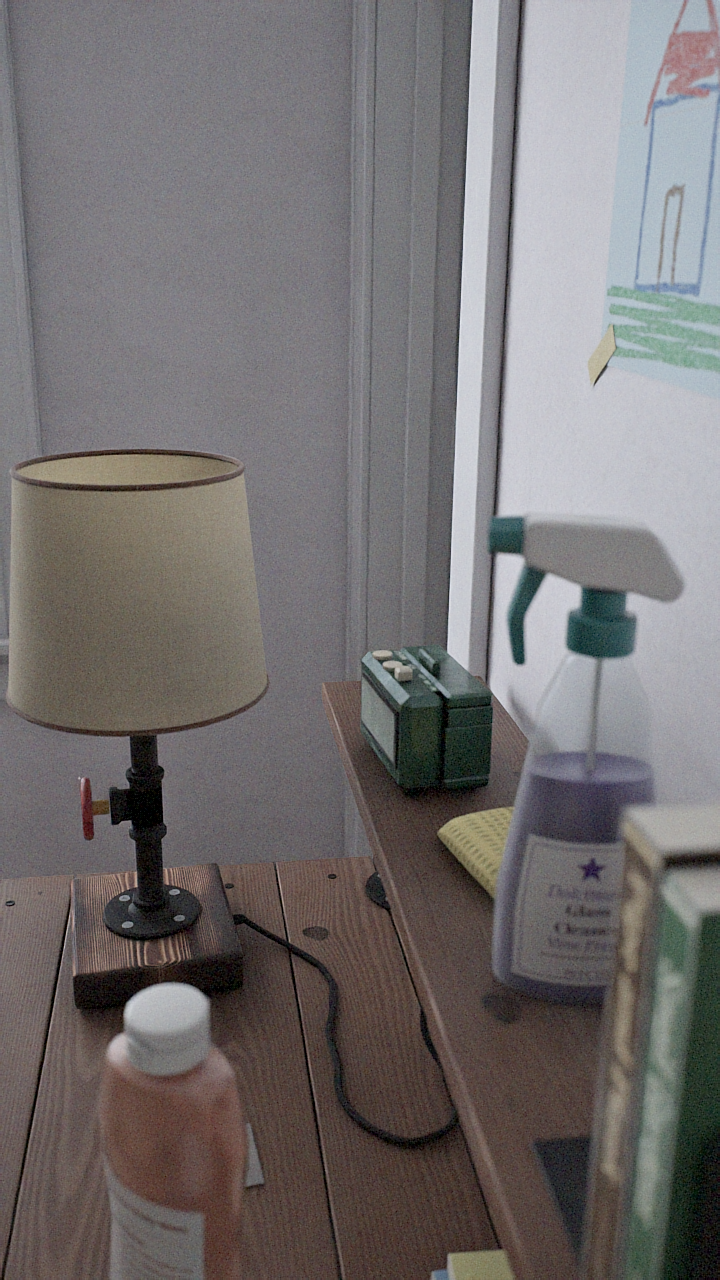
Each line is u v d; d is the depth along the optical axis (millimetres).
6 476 1762
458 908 646
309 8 1644
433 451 1754
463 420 1089
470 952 604
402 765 773
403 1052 814
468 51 1592
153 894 908
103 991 850
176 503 749
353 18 1642
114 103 1644
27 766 1933
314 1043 823
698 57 607
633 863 322
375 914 990
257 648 836
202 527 765
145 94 1646
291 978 899
